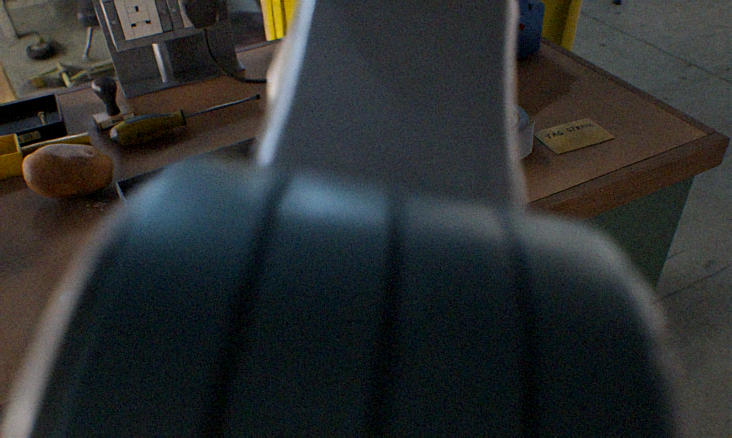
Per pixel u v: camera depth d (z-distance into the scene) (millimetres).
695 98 2830
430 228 93
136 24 940
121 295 75
